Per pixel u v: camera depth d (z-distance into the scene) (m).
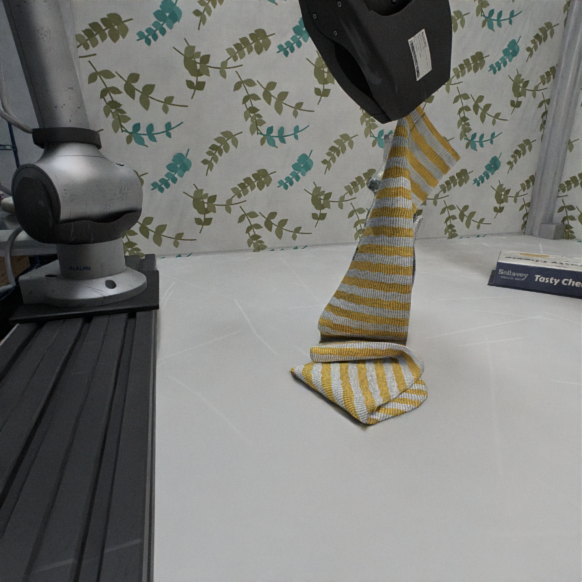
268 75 0.725
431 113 0.848
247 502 0.222
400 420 0.293
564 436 0.277
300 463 0.251
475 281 0.628
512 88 0.892
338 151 0.809
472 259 0.767
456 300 0.543
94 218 0.391
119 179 0.410
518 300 0.544
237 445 0.267
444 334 0.438
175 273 0.664
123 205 0.417
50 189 0.347
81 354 0.305
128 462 0.197
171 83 0.680
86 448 0.206
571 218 0.946
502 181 0.959
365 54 0.292
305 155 0.790
